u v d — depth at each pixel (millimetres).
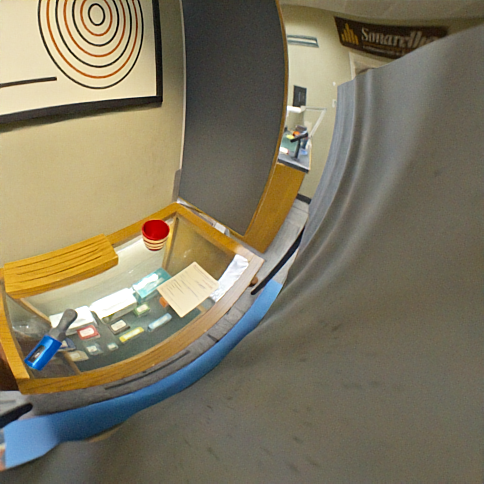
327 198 250
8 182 335
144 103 450
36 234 399
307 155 866
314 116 1203
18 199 355
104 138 436
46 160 372
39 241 408
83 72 357
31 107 320
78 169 420
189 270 359
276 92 304
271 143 341
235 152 447
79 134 399
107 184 478
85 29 330
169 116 535
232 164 461
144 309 402
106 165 460
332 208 165
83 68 354
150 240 412
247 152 410
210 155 533
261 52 309
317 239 183
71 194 427
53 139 369
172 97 522
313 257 150
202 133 549
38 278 311
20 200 358
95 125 414
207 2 389
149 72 444
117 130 449
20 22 259
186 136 617
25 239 384
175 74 506
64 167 399
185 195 672
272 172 344
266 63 307
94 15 329
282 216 882
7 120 293
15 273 305
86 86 369
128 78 417
